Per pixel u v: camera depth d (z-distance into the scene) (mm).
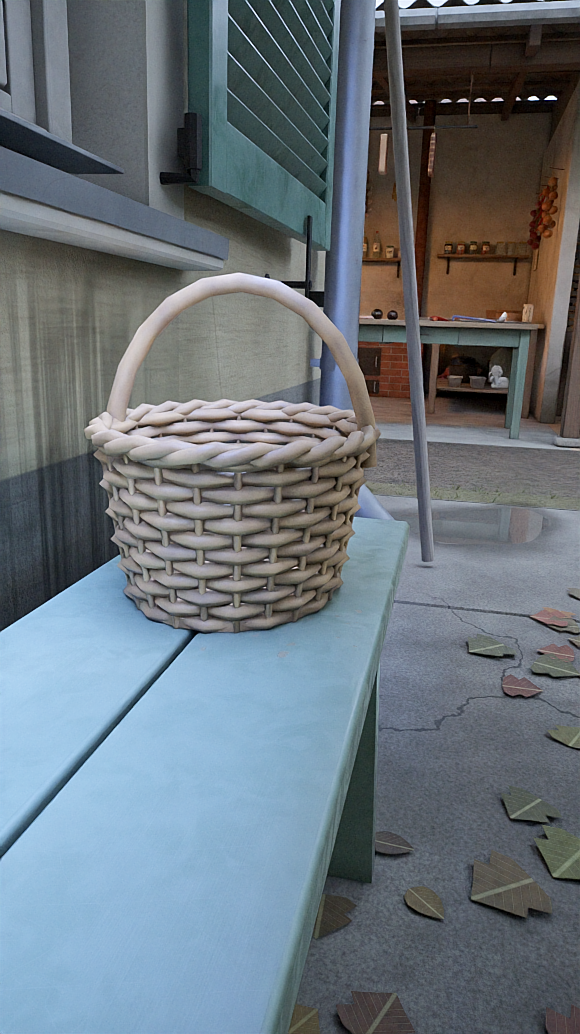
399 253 7919
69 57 847
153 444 517
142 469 541
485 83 6320
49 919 300
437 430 5245
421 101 7600
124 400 668
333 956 825
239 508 536
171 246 806
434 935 858
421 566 2204
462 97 6968
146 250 750
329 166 1536
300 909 312
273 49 1113
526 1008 769
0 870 326
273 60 1137
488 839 1024
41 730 438
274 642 570
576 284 7230
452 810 1084
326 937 850
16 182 515
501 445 4641
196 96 884
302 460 534
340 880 939
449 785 1143
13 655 534
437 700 1406
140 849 341
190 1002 265
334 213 1792
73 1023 256
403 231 1977
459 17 3796
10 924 297
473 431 5257
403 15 3845
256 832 356
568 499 3177
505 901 906
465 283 7987
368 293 8231
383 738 1269
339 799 399
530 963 824
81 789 384
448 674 1514
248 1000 267
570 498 3198
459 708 1379
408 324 2035
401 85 1897
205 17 860
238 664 531
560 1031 739
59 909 305
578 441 4611
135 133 851
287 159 1255
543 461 4115
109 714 461
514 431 4925
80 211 604
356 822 918
